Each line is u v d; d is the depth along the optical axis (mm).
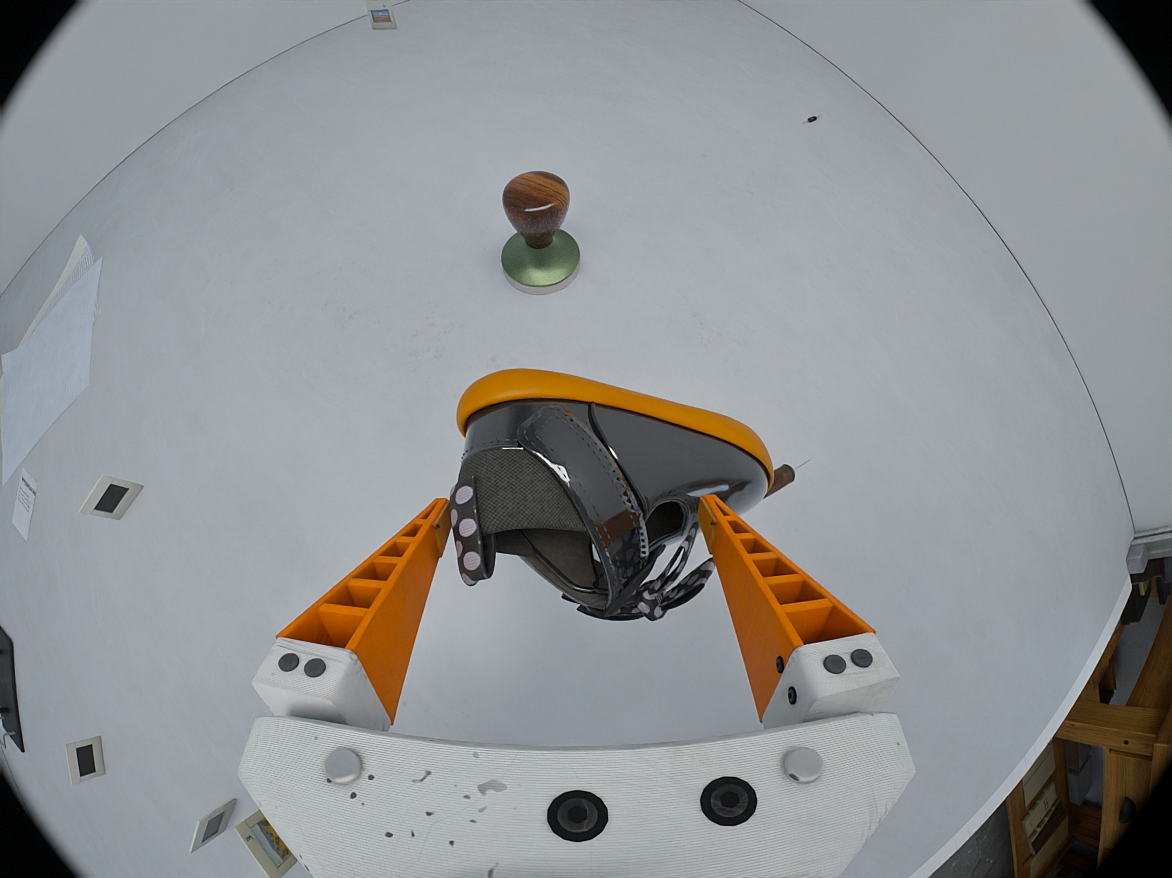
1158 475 239
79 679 212
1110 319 267
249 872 187
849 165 382
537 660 257
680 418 162
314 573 263
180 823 190
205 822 167
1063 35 139
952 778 226
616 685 254
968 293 347
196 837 156
